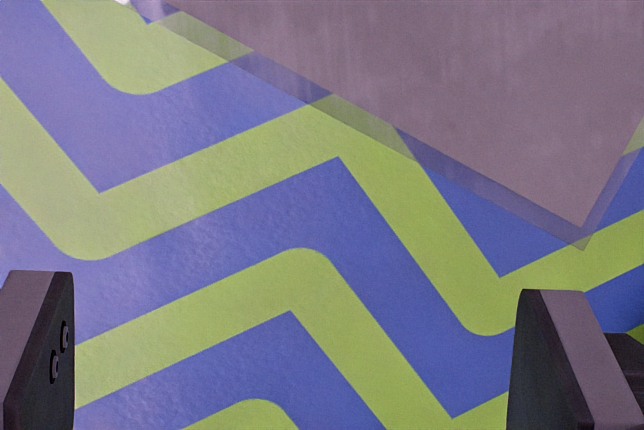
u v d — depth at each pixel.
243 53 0.408
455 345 0.461
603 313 0.479
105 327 0.416
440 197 0.444
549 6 0.439
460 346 0.462
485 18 0.432
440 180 0.443
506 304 0.464
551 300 0.171
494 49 0.436
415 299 0.451
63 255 0.405
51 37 0.387
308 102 0.419
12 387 0.143
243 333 0.432
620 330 0.484
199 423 0.435
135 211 0.409
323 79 0.418
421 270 0.449
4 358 0.149
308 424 0.450
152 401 0.428
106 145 0.401
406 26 0.423
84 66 0.392
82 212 0.404
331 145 0.426
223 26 0.403
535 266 0.464
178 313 0.423
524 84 0.443
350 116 0.426
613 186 0.467
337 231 0.435
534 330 0.167
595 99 0.454
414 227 0.444
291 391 0.444
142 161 0.406
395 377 0.456
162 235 0.414
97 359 0.417
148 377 0.425
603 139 0.459
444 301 0.455
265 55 0.409
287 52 0.412
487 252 0.456
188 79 0.404
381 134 0.431
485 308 0.462
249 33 0.406
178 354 0.426
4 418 0.141
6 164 0.392
